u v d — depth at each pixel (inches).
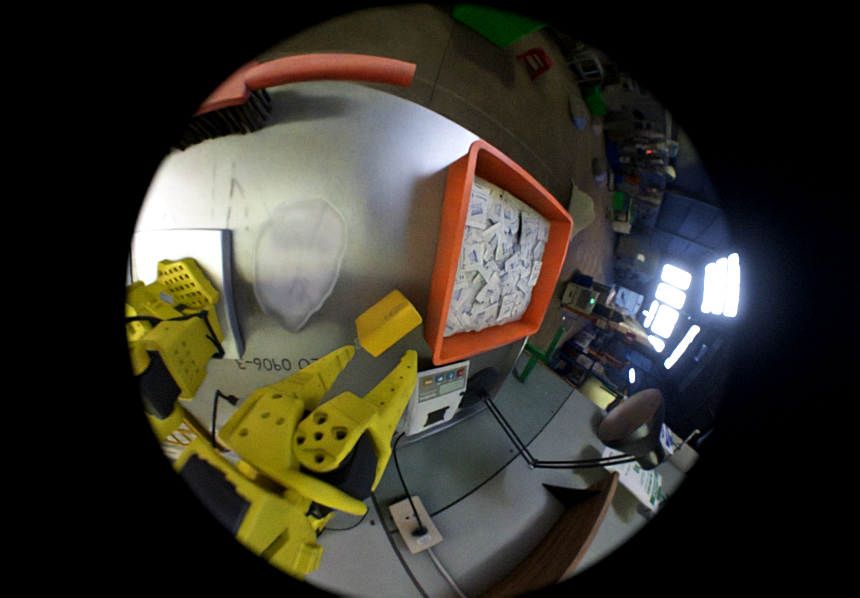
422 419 12.23
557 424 18.56
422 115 5.24
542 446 15.39
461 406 17.77
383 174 5.98
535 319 15.39
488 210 8.68
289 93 2.20
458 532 6.82
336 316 7.60
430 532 6.29
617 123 50.24
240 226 3.87
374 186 6.05
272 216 4.51
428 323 9.89
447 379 12.05
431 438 16.20
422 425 12.76
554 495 8.93
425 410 11.75
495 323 14.17
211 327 2.80
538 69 23.81
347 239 6.49
